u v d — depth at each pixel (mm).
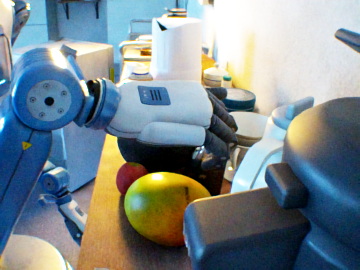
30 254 1268
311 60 704
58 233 1770
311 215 176
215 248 175
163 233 502
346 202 153
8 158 364
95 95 391
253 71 1129
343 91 580
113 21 4002
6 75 834
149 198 510
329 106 214
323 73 653
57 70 338
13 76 357
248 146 680
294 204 176
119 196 679
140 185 541
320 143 180
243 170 404
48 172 1105
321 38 655
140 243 565
